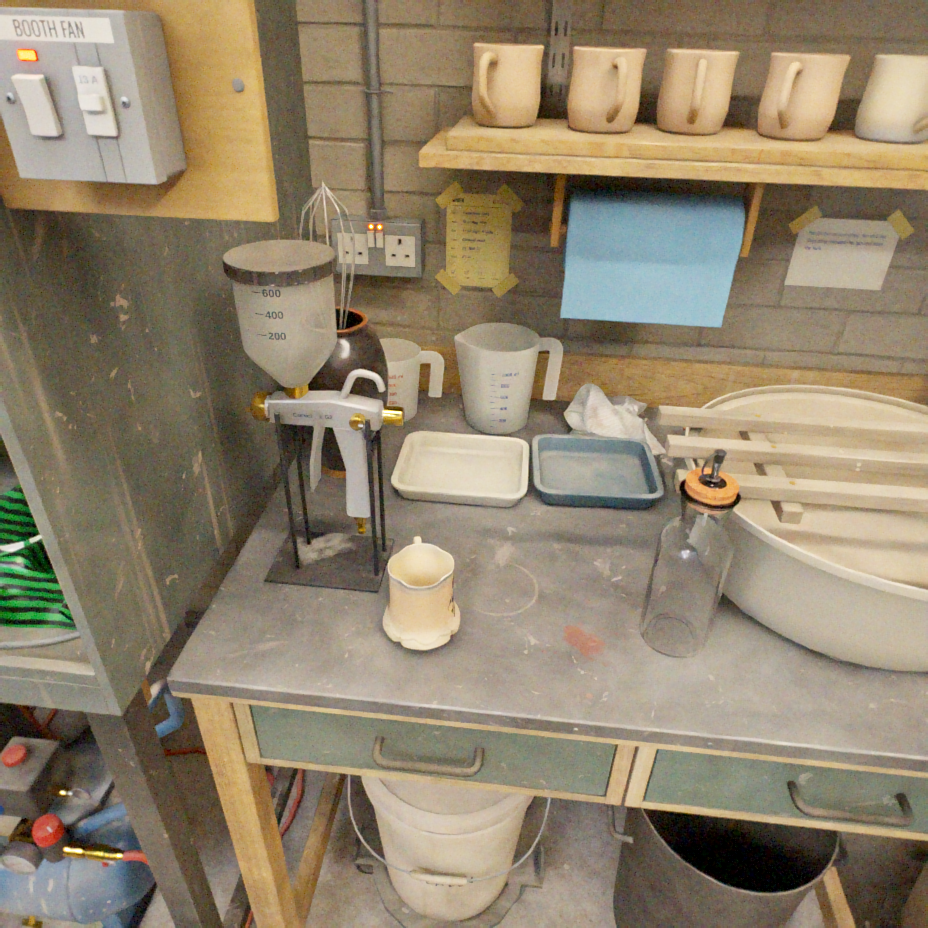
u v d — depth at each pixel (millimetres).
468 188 1090
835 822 761
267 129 435
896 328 1135
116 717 692
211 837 1435
